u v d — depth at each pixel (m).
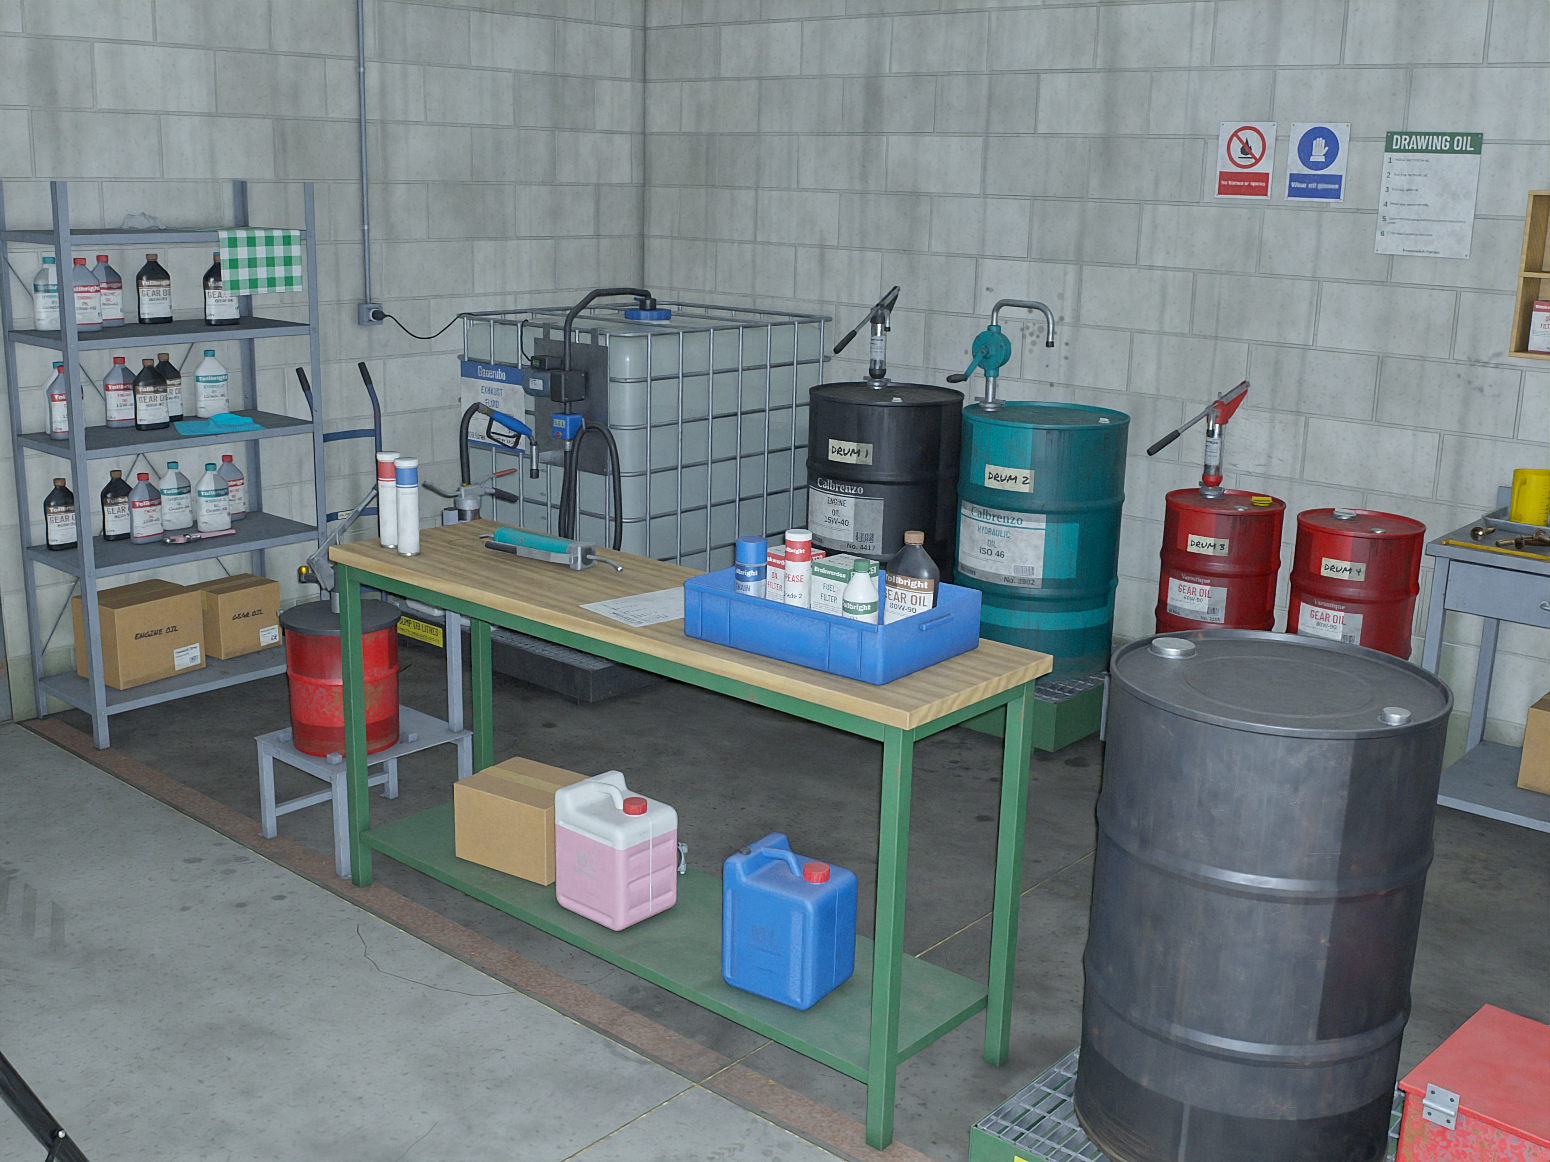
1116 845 2.754
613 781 3.774
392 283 6.188
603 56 6.795
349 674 4.042
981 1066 3.411
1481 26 4.719
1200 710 2.617
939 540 5.868
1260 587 5.116
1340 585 4.818
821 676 3.050
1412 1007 3.689
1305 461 5.323
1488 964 3.902
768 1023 3.261
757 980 3.352
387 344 6.222
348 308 6.057
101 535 5.442
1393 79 4.918
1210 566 5.088
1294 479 5.362
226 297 5.349
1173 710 2.589
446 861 3.986
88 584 4.976
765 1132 3.154
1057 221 5.783
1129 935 2.740
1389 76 4.924
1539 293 4.735
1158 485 5.698
